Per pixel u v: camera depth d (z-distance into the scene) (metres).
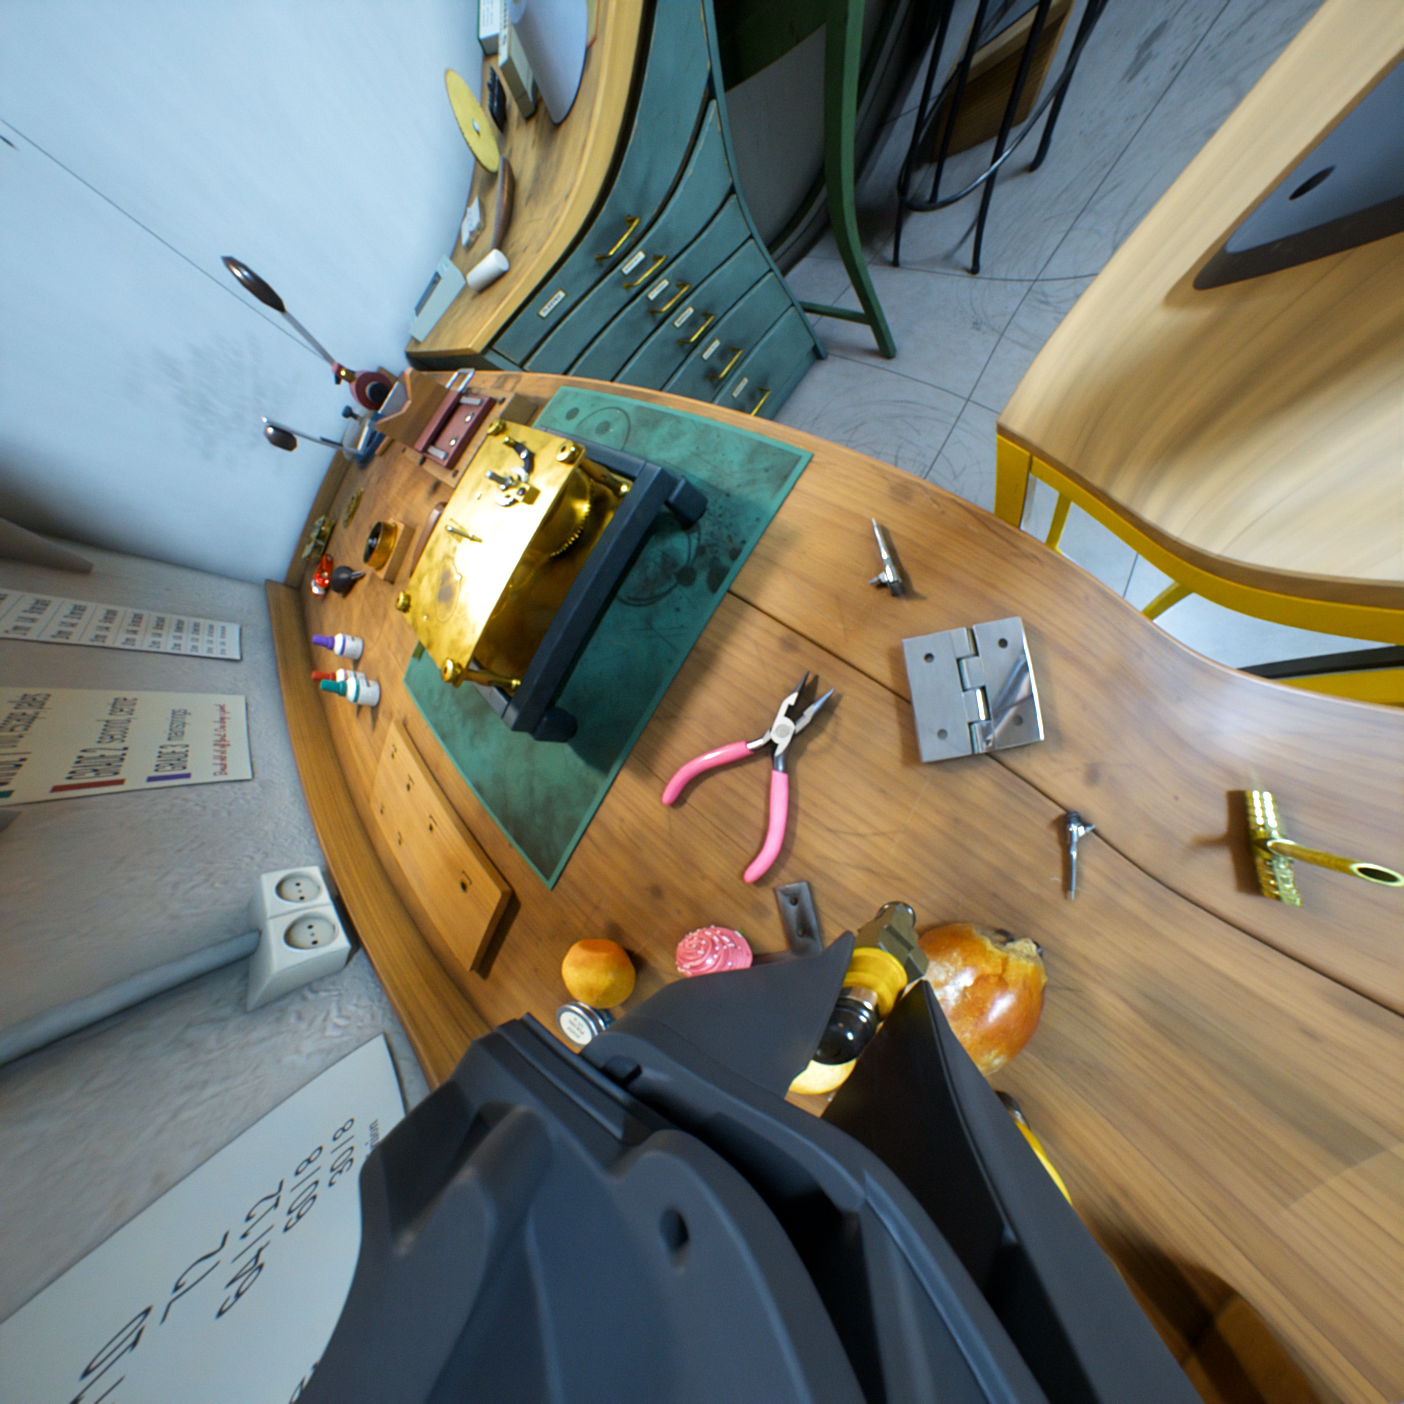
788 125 1.129
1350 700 0.168
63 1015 0.263
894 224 1.272
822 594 0.295
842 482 0.298
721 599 0.323
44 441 0.628
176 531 0.699
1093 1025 0.186
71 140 0.584
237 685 0.540
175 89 0.601
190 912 0.320
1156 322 0.202
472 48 0.713
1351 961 0.162
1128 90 1.031
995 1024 0.166
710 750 0.313
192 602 0.643
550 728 0.332
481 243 0.679
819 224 1.388
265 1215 0.244
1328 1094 0.163
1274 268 0.189
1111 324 0.211
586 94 0.538
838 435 1.273
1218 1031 0.171
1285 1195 0.166
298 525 0.815
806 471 0.310
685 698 0.326
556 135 0.576
